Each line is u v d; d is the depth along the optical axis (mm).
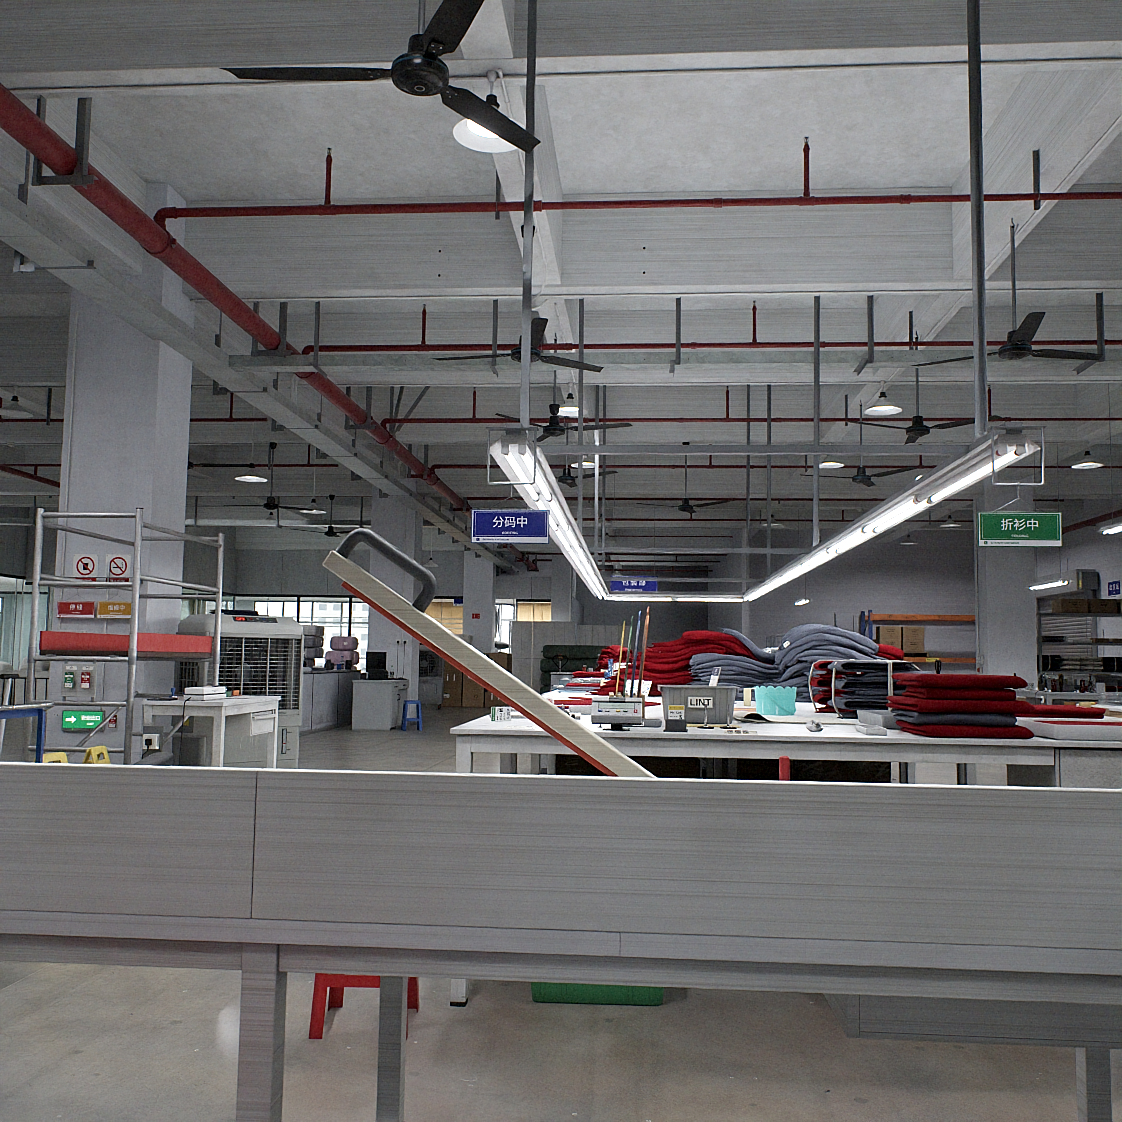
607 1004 3476
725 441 14221
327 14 5316
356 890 1134
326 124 7383
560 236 8235
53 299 8836
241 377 9290
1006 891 1082
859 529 6526
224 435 14699
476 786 1133
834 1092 2792
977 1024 1261
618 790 1121
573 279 8357
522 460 4421
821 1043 3150
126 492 8135
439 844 1131
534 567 29972
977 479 4640
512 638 27330
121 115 7302
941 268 8137
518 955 1149
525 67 5292
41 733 4873
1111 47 5044
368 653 16761
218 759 6229
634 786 1120
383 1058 1782
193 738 8021
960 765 5718
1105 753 3344
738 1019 3350
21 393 12376
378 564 17527
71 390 8211
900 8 5087
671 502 20374
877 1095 2777
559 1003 3479
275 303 11165
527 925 1116
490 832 1128
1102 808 1082
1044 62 5148
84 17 5419
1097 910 1074
